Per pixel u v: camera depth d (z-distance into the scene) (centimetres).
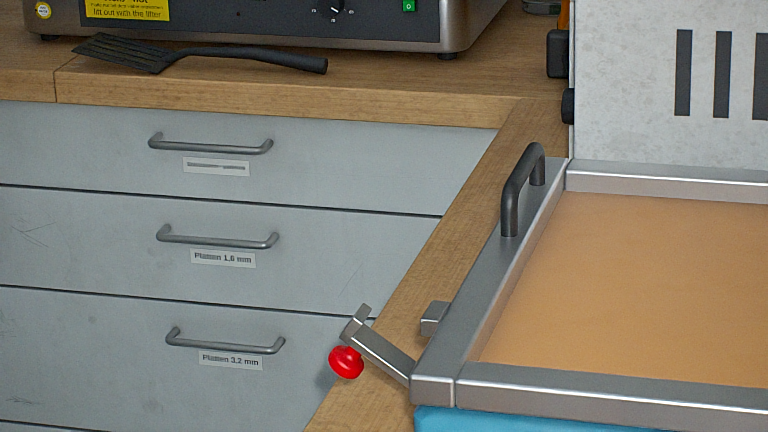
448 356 105.1
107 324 225.2
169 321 222.5
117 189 217.4
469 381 102.2
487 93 198.1
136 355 225.8
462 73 205.3
